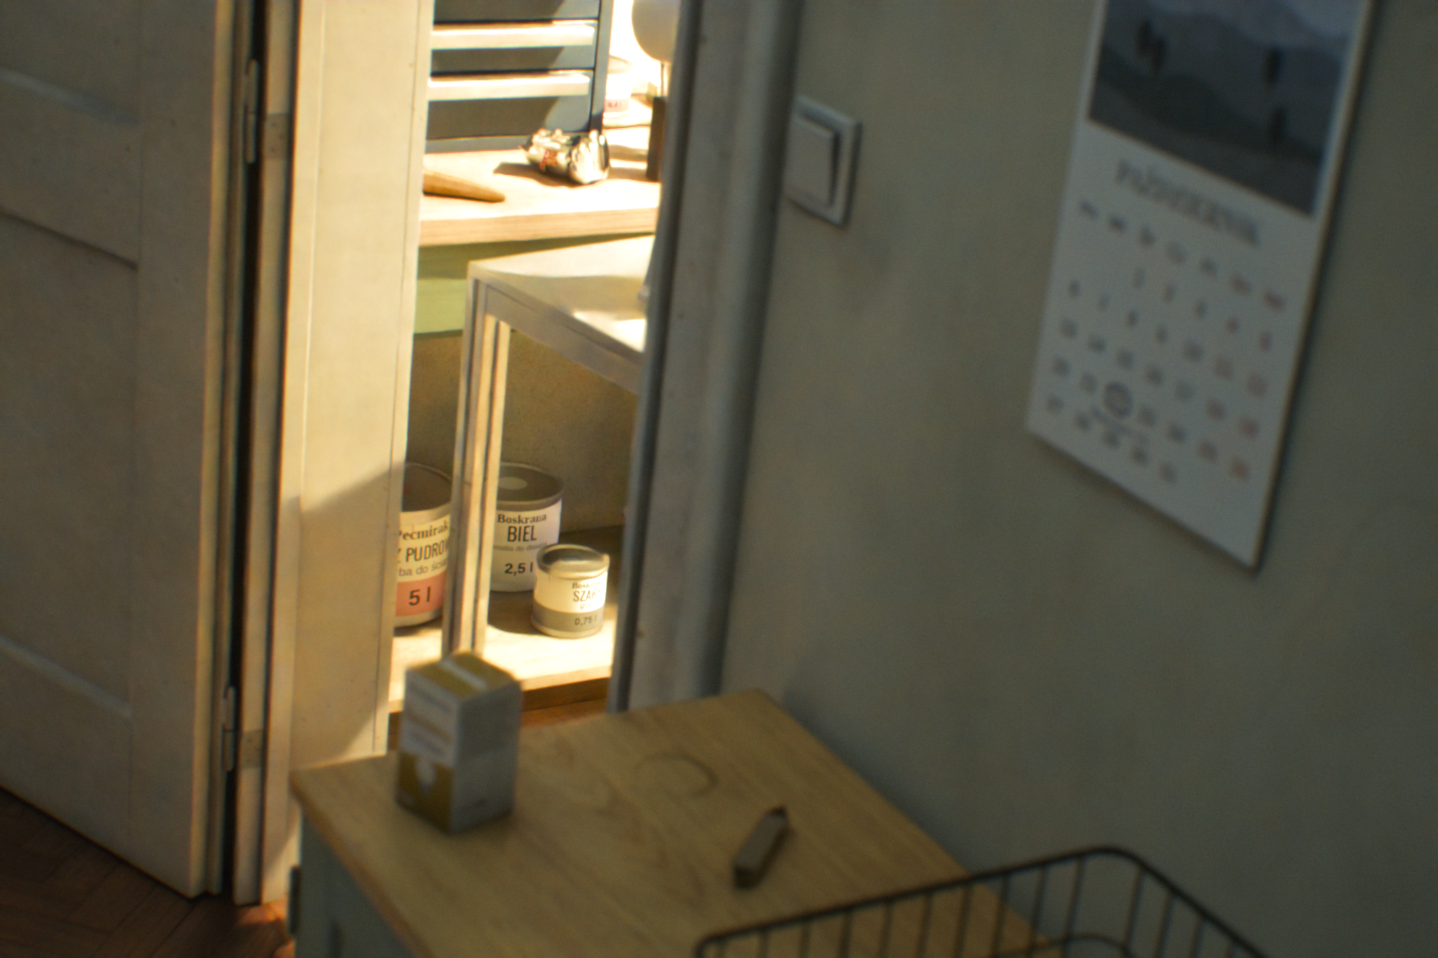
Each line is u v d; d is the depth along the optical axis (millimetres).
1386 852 1526
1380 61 1459
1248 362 1570
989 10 1771
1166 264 1627
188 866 3309
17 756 3491
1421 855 1501
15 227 3218
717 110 2075
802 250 2016
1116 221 1665
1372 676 1519
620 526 4232
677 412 2190
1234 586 1617
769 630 2127
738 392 2094
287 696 3229
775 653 2122
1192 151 1593
